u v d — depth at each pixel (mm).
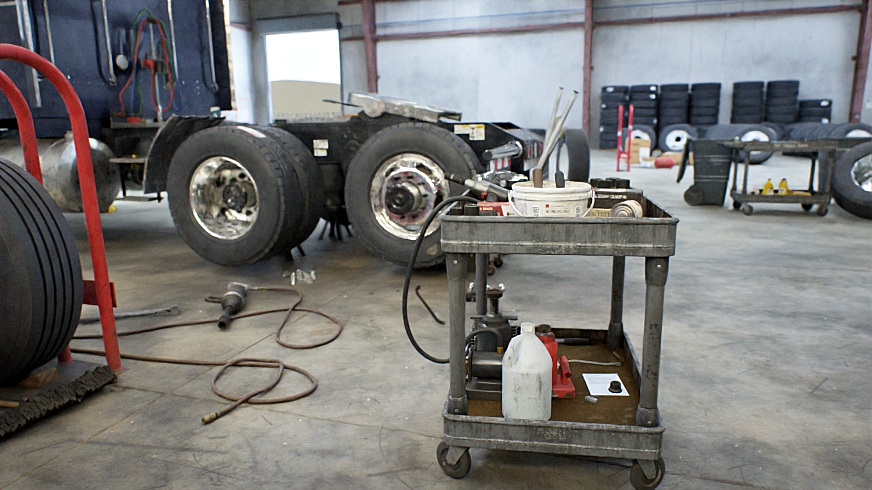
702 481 1882
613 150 23260
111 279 4513
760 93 21106
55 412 2402
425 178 4158
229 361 2903
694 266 4654
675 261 4828
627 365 2306
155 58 5754
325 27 26419
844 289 3968
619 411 1941
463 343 1781
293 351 3021
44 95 4929
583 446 1750
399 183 4225
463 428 1803
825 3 20824
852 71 20958
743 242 5535
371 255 5213
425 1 25226
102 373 2559
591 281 4261
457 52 25215
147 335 3283
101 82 5440
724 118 22519
